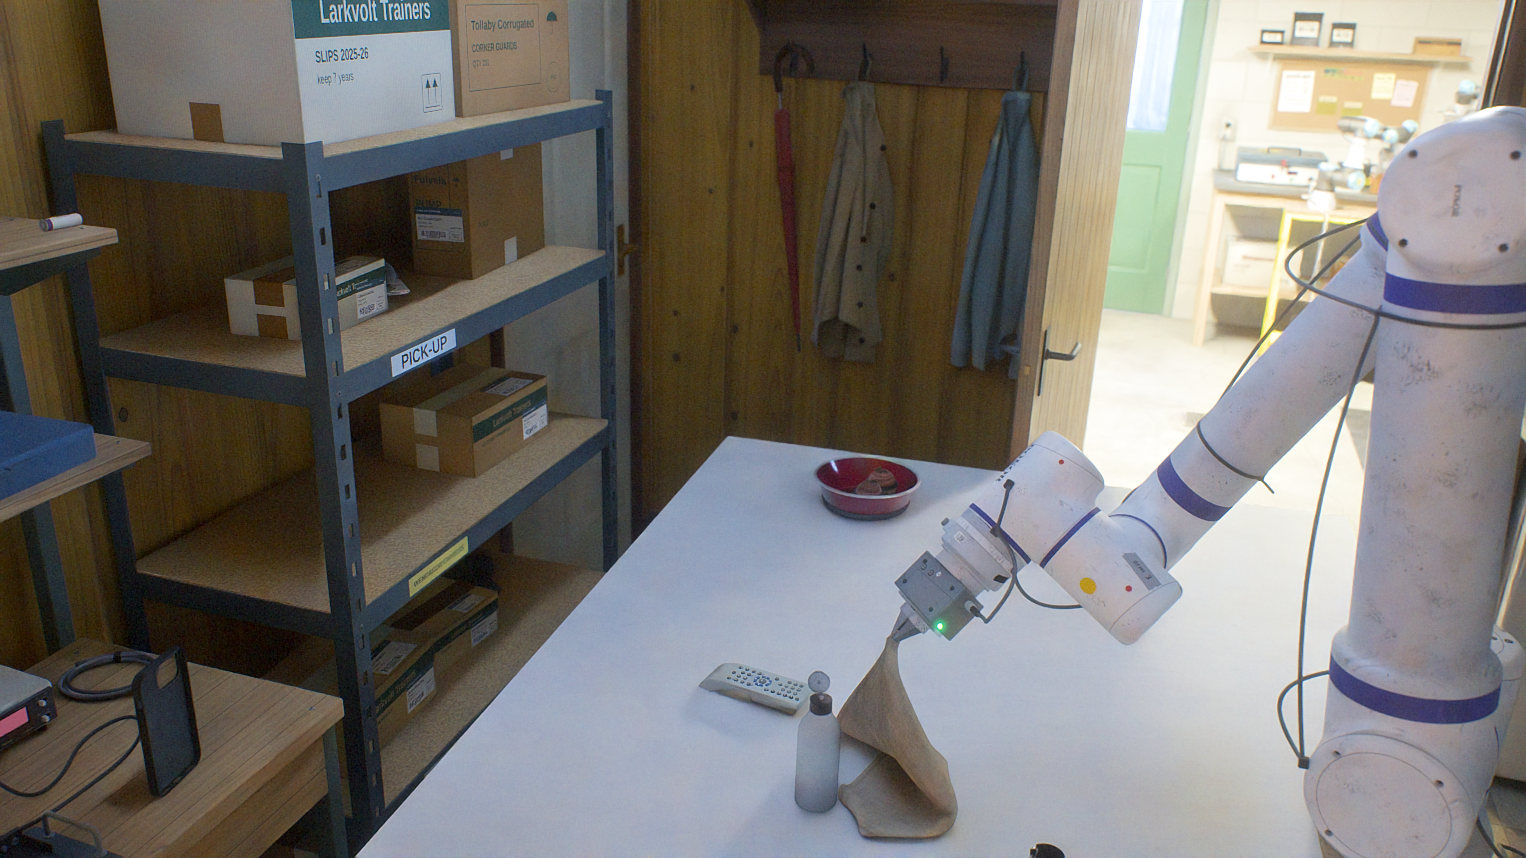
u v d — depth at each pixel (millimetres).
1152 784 1588
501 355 2901
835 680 1798
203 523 2048
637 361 3704
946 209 3391
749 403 3776
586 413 3456
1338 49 6193
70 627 1726
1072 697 1776
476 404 2251
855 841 1464
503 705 1709
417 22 1813
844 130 3305
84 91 1705
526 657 2330
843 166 3308
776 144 3433
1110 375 5875
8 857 1280
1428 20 6095
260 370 1651
